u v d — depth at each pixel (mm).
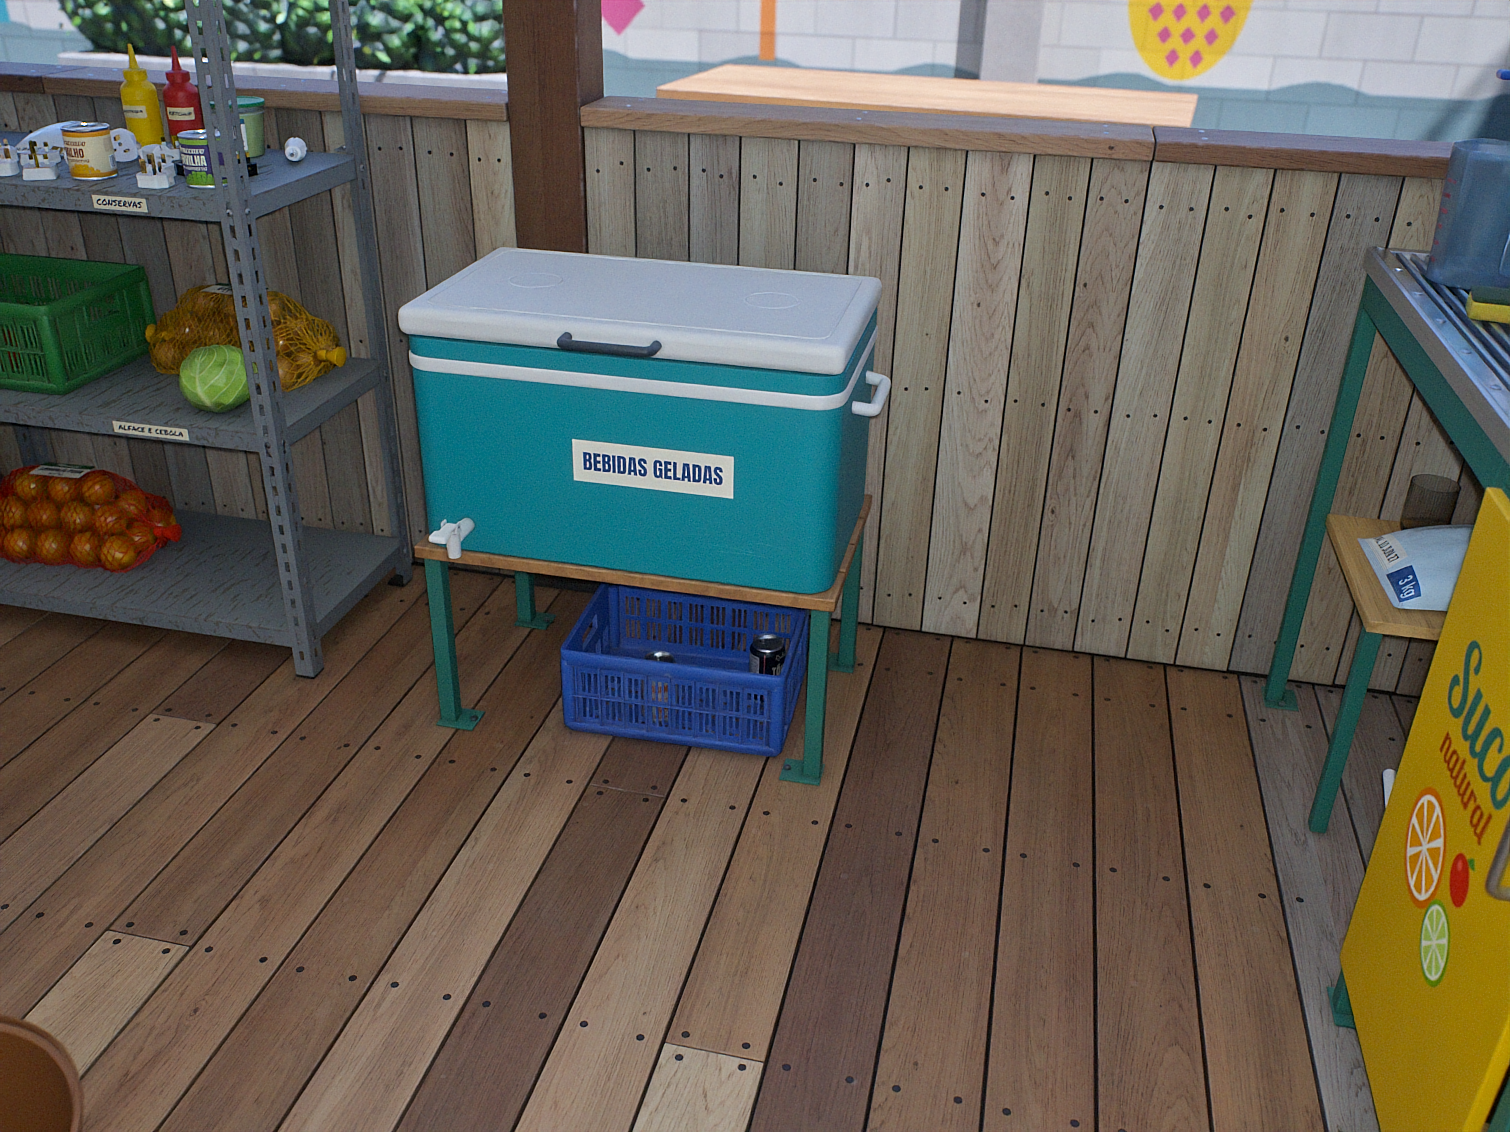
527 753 2282
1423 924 1436
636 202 2402
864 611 2680
